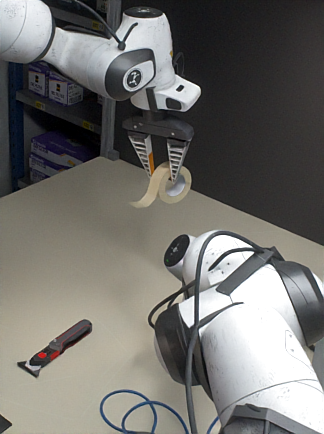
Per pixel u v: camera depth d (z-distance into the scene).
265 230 1.928
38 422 1.259
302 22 1.691
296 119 1.794
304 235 1.904
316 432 0.640
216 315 0.766
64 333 1.446
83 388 1.343
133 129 1.368
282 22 1.724
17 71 2.599
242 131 1.914
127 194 2.050
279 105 1.812
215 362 0.709
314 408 0.659
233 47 1.839
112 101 2.172
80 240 1.809
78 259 1.731
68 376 1.368
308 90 1.744
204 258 0.882
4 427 1.184
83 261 1.725
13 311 1.532
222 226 1.929
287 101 1.793
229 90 1.894
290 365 0.680
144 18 1.178
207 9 1.849
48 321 1.511
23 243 1.775
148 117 1.316
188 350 0.703
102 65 1.158
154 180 1.425
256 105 1.856
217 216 1.976
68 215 1.916
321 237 1.871
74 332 1.452
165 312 0.840
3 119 2.723
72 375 1.372
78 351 1.434
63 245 1.782
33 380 1.351
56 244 1.783
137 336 1.490
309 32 1.688
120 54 1.156
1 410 1.278
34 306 1.553
